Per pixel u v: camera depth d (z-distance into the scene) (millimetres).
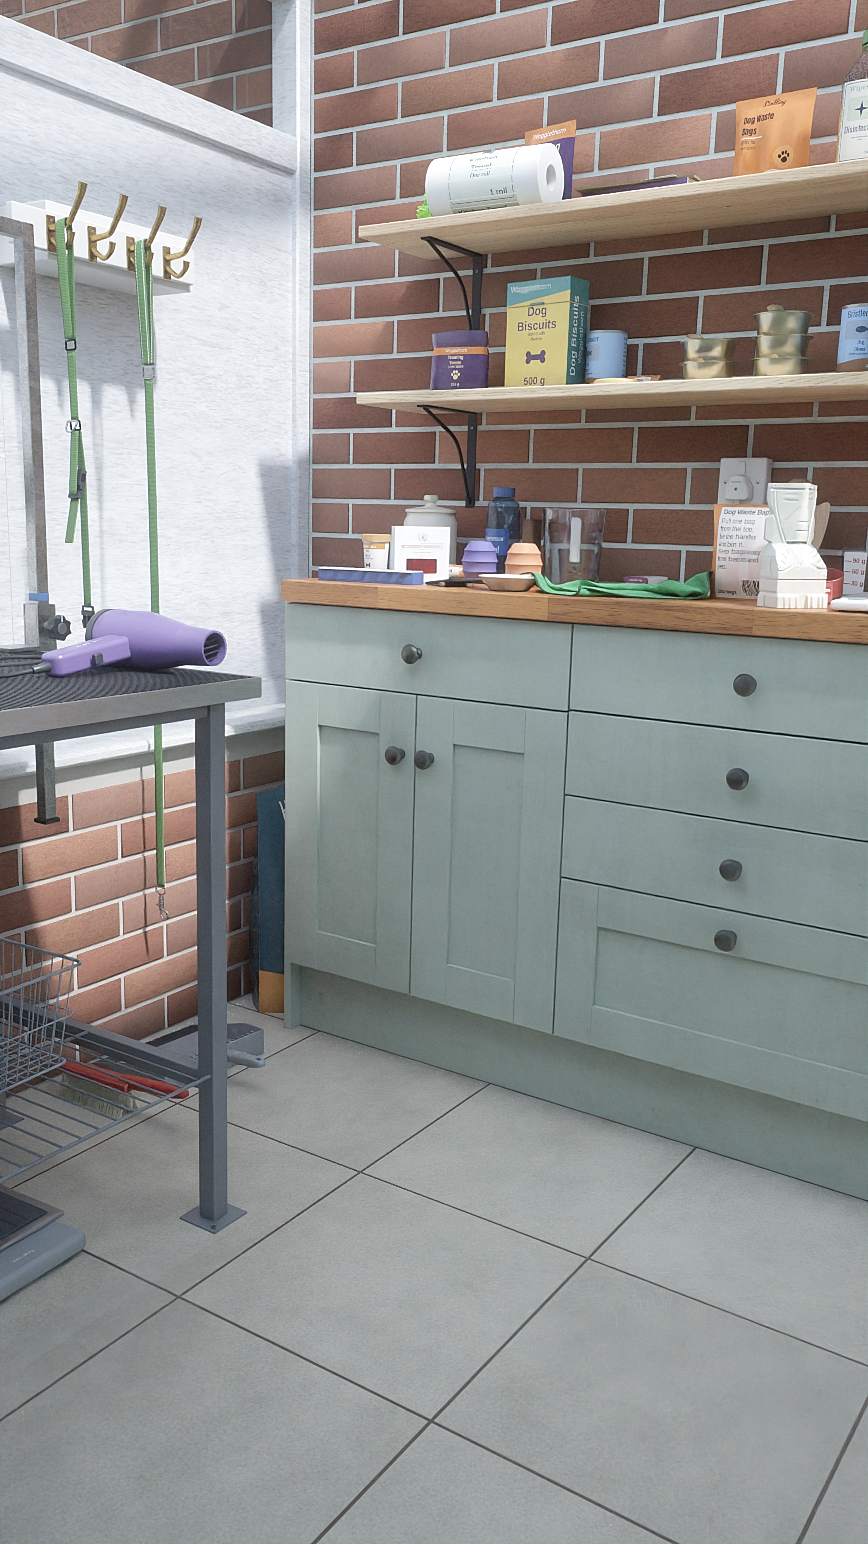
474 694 2162
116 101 2281
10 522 2222
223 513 2659
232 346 2617
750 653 1882
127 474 2428
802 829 1879
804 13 2128
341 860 2394
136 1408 1473
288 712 2401
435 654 2194
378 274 2663
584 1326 1640
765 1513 1344
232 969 2684
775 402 2233
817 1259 1805
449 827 2234
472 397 2315
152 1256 1769
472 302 2549
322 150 2693
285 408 2777
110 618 1753
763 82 2179
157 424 2475
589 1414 1481
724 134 2227
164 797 2447
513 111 2440
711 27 2214
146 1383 1515
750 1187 1993
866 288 2136
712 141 2246
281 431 2776
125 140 2324
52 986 2272
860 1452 1436
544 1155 2074
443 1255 1787
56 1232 1763
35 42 2130
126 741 2337
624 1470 1397
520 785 2148
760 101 2094
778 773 1886
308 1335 1608
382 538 2447
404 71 2557
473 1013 2327
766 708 1881
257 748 2657
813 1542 1309
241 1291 1695
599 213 2167
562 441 2486
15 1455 1399
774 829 1903
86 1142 2080
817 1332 1643
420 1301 1682
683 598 2023
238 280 2607
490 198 2246
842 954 1875
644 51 2284
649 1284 1733
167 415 2493
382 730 2283
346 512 2803
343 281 2716
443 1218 1880
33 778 2180
